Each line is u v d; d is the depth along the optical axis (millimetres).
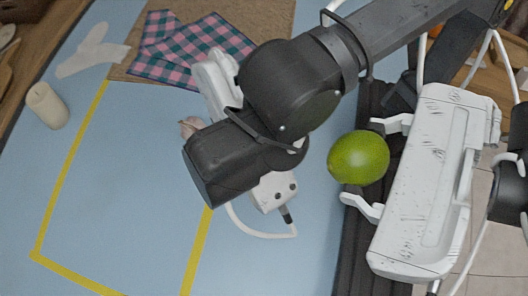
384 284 514
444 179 255
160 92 744
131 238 584
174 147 678
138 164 657
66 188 626
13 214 588
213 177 240
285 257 576
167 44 806
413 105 493
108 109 721
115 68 774
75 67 775
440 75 424
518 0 1475
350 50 216
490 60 1407
